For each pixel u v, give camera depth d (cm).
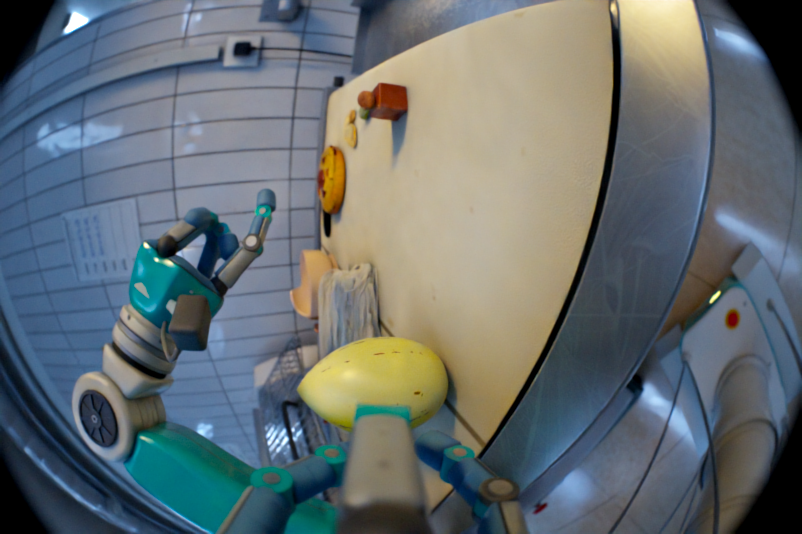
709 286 40.3
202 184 53.8
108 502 51.4
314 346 81.9
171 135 44.7
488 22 11.1
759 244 21.6
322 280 35.2
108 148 36.5
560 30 7.4
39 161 22.3
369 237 31.2
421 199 20.6
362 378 15.6
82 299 44.7
